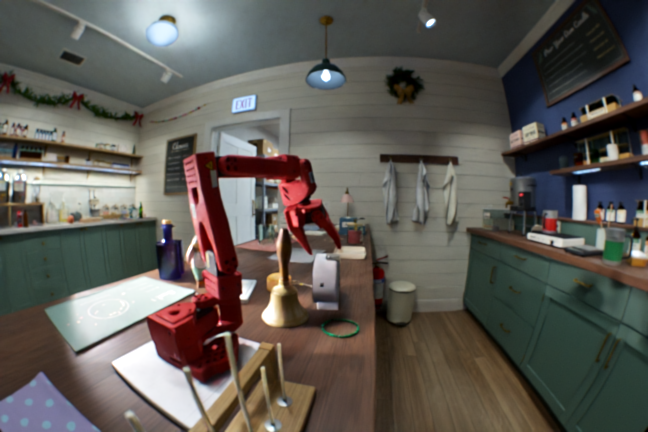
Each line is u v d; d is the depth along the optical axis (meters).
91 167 1.849
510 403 0.654
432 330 1.657
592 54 0.454
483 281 1.584
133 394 0.126
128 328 0.238
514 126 1.698
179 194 2.549
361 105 2.087
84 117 1.705
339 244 0.398
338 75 1.521
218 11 1.208
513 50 1.303
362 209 2.130
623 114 0.342
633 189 0.399
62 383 0.077
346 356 0.255
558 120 1.035
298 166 0.329
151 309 0.311
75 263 1.408
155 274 0.498
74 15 0.518
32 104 0.845
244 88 2.337
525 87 1.366
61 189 1.505
